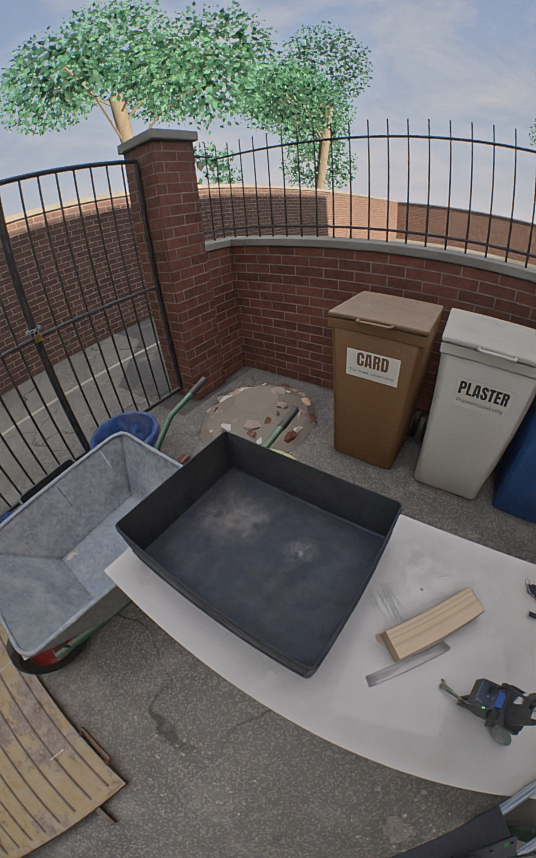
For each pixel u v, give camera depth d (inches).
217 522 28.65
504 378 43.06
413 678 16.08
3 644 36.02
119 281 153.01
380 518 25.03
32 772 17.96
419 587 21.87
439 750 11.21
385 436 65.29
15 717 25.36
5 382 117.85
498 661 15.34
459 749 10.83
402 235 531.49
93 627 34.90
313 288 83.88
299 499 30.24
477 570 22.01
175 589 22.65
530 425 45.51
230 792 22.47
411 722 13.45
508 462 55.72
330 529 27.25
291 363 103.83
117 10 81.75
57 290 125.97
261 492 31.36
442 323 68.38
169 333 88.46
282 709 15.48
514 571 21.02
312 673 15.57
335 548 25.62
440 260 60.05
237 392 88.88
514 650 15.60
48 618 28.86
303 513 28.93
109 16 81.41
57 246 116.99
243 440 30.33
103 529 47.62
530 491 49.87
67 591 35.78
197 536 27.44
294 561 24.94
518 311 55.36
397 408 59.43
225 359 107.11
